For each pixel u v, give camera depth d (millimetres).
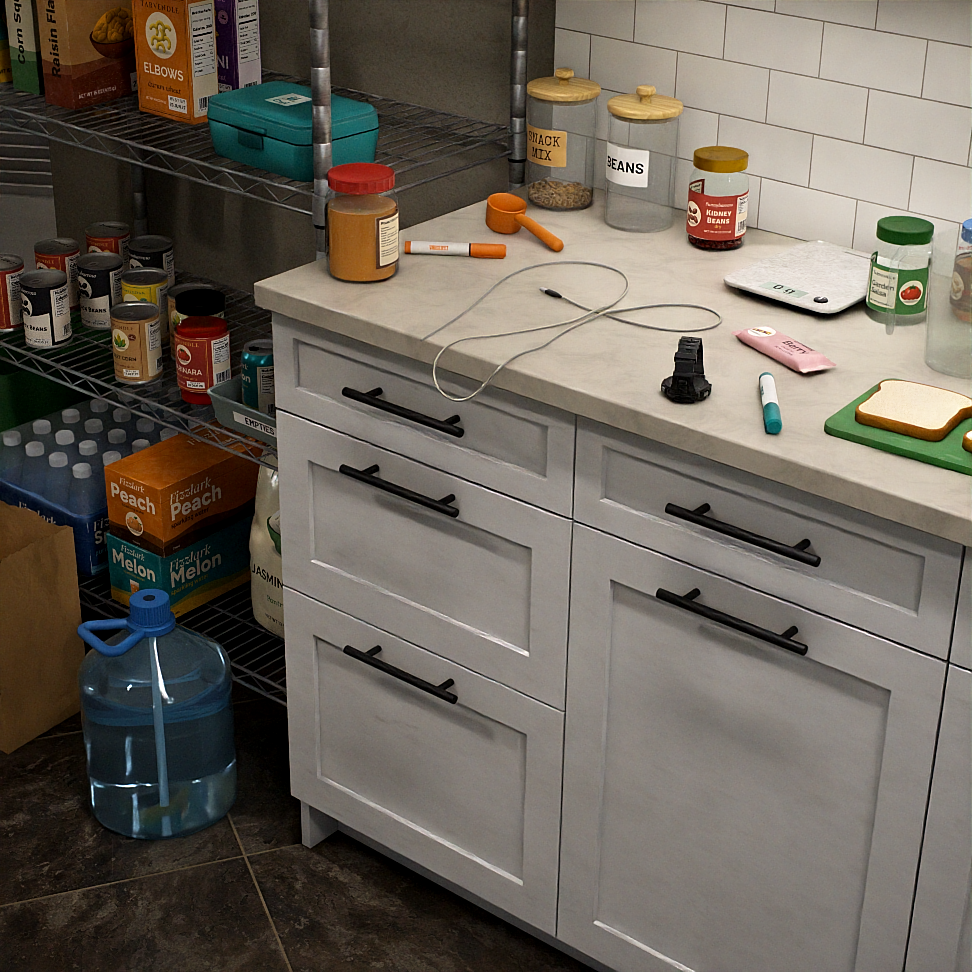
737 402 2079
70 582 3047
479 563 2353
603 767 2332
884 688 2013
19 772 2987
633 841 2345
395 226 2390
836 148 2496
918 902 2073
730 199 2493
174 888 2733
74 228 3641
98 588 3520
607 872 2395
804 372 2137
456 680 2444
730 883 2261
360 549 2491
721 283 2420
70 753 3036
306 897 2719
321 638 2597
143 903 2702
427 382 2291
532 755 2399
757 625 2086
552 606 2284
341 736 2657
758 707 2137
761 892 2233
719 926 2298
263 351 2763
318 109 2445
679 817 2278
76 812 2894
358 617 2530
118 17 2879
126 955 2601
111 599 3169
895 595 1963
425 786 2573
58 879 2748
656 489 2124
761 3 2494
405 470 2370
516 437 2237
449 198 2985
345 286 2390
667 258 2504
